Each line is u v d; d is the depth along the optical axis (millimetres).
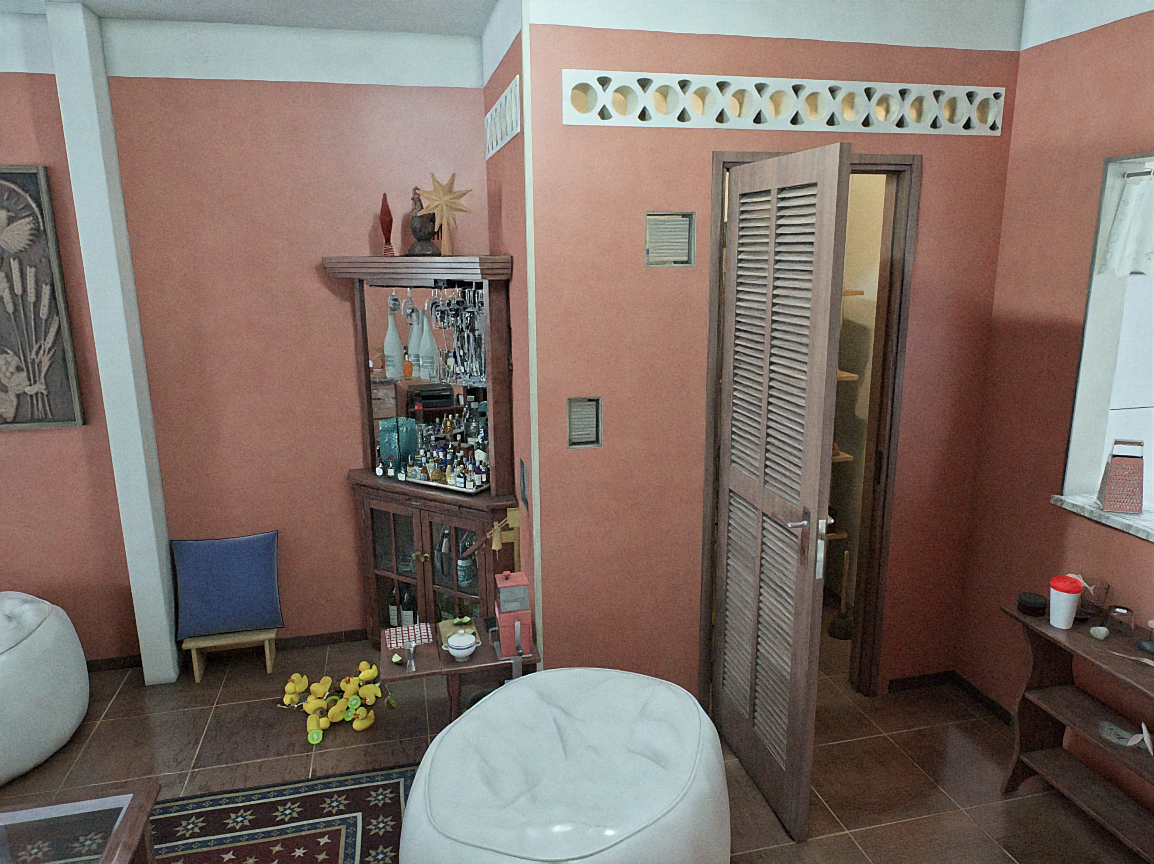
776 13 2617
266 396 3495
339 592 3765
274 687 3439
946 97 2819
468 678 2723
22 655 2810
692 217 2713
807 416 2274
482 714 2388
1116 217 2583
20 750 2786
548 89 2501
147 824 2132
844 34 2686
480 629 2946
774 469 2531
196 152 3226
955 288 3001
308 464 3601
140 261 3264
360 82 3310
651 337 2760
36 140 3088
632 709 2276
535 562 2838
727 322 2773
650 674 3055
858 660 3330
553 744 2269
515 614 2700
